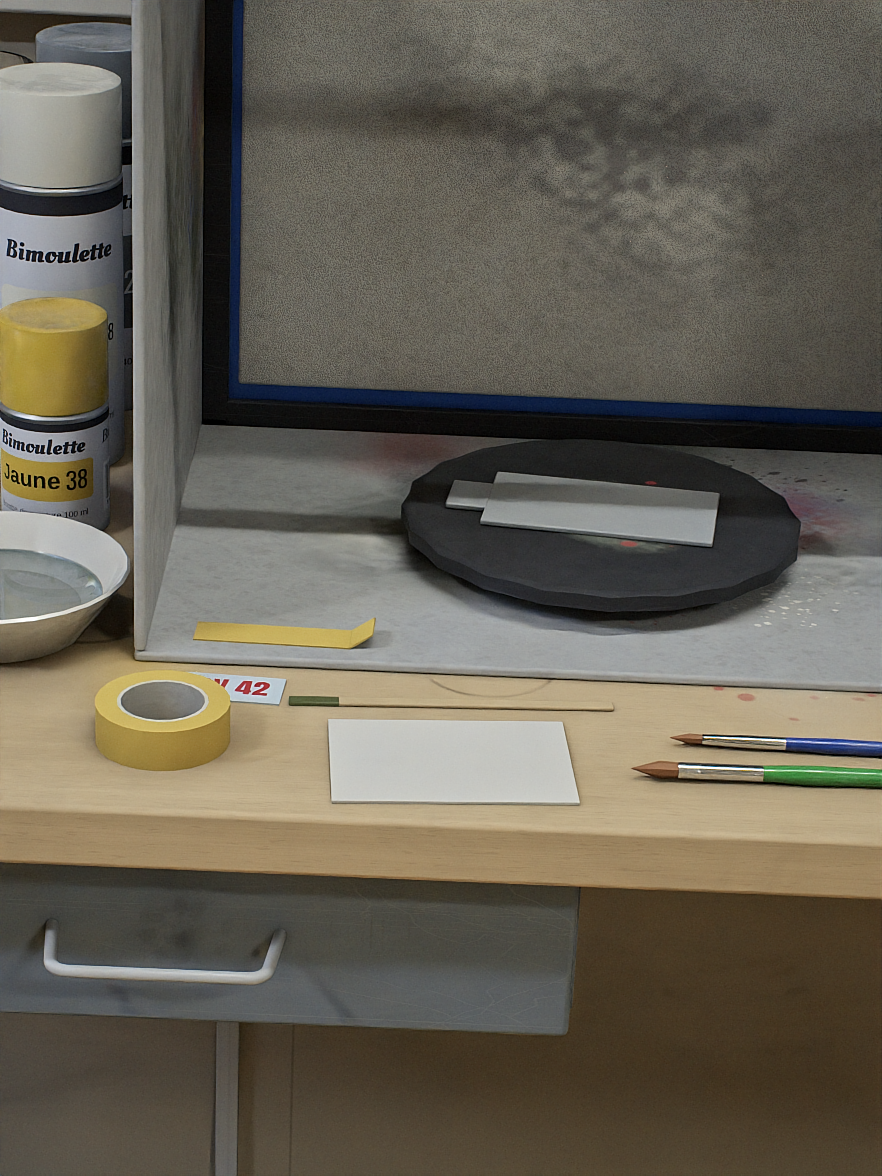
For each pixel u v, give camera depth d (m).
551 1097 1.921
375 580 1.265
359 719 1.148
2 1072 1.916
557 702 1.166
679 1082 1.915
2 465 1.299
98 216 1.328
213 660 1.187
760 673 1.194
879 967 1.874
